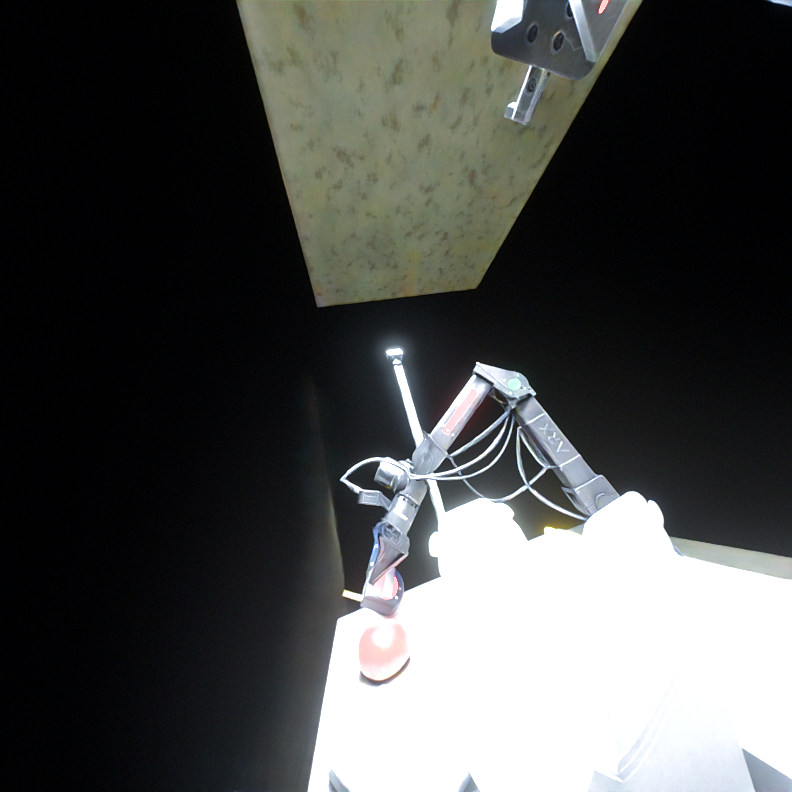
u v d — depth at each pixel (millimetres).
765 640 243
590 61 124
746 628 260
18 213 133
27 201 138
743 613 277
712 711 151
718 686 161
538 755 134
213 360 307
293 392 736
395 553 450
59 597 118
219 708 204
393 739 231
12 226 129
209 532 235
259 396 443
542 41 128
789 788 153
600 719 149
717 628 269
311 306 2230
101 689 127
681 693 143
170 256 261
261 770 242
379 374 3109
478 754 151
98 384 157
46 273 140
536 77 143
